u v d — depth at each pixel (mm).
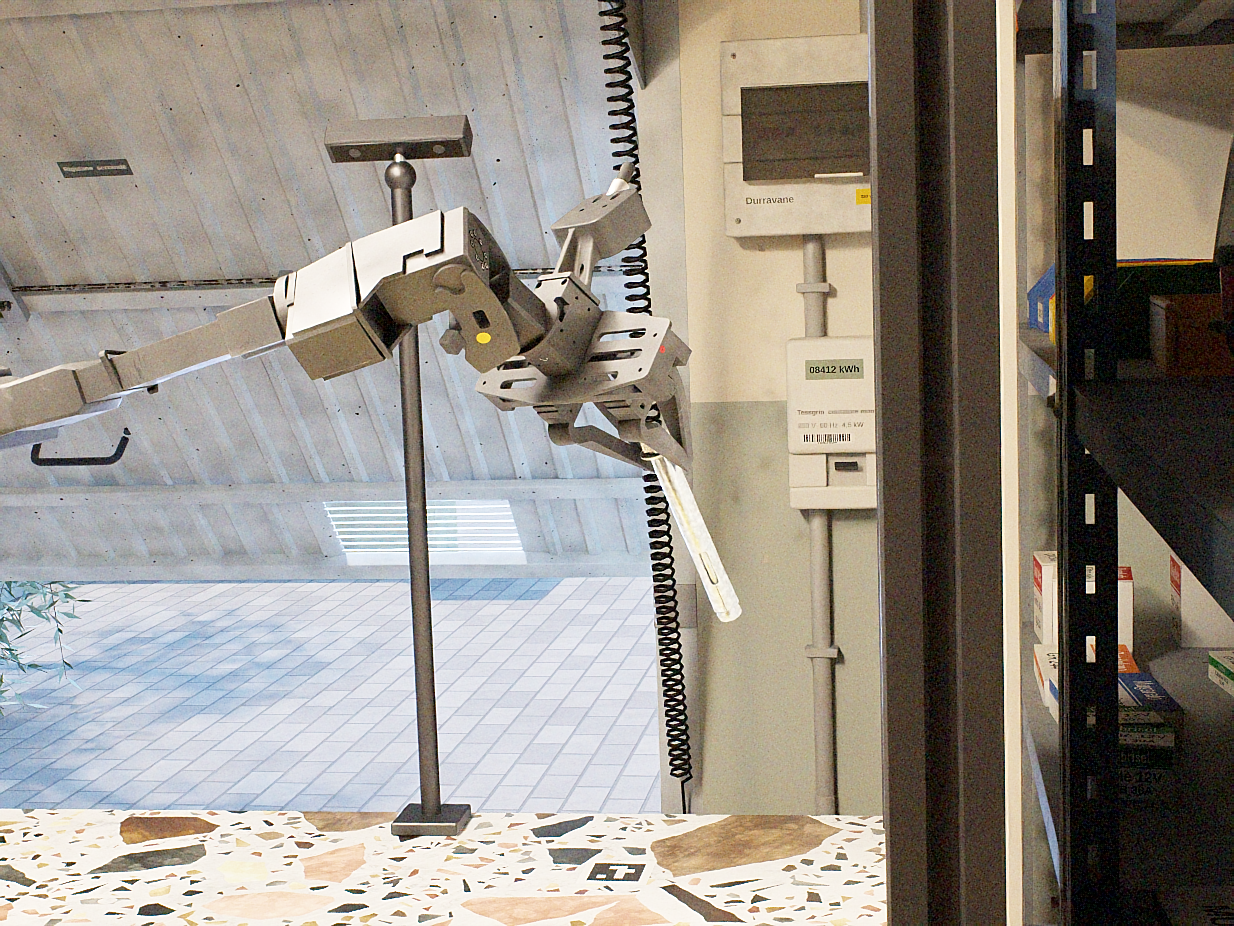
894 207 588
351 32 2701
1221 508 666
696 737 2513
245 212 3007
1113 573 1285
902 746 609
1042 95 2335
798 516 2451
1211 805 1536
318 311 1014
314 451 3517
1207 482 737
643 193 2436
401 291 1020
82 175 2941
